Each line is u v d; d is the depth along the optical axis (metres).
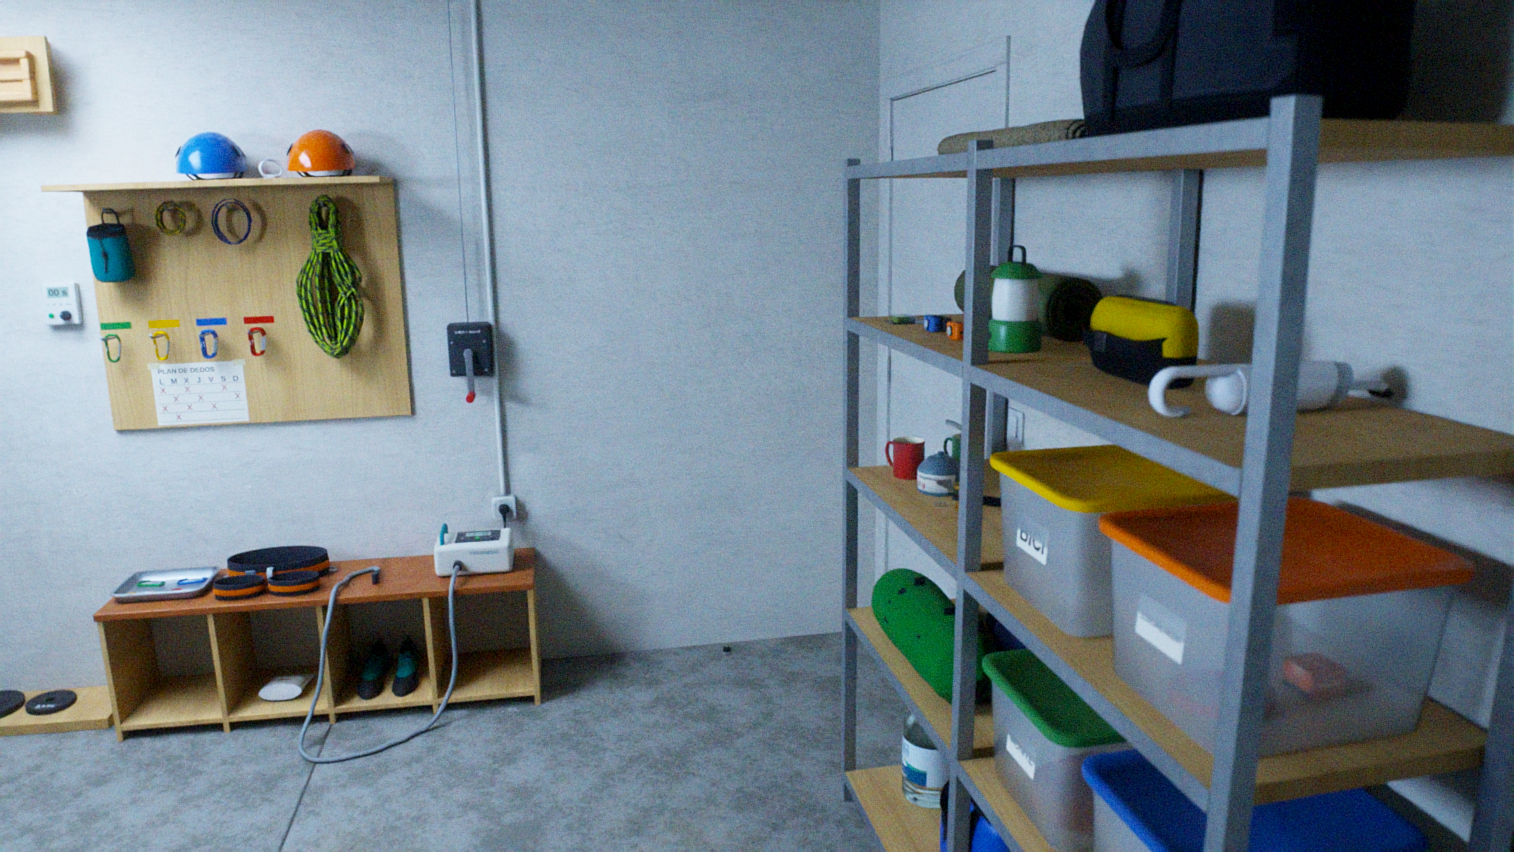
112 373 3.360
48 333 3.313
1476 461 1.177
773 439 3.866
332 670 3.394
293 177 3.365
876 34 3.634
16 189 3.208
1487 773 1.268
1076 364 1.843
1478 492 1.321
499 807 2.907
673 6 3.485
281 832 2.784
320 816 2.861
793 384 3.837
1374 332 1.487
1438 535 1.389
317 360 3.480
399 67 3.359
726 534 3.907
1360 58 1.167
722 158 3.620
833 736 3.278
